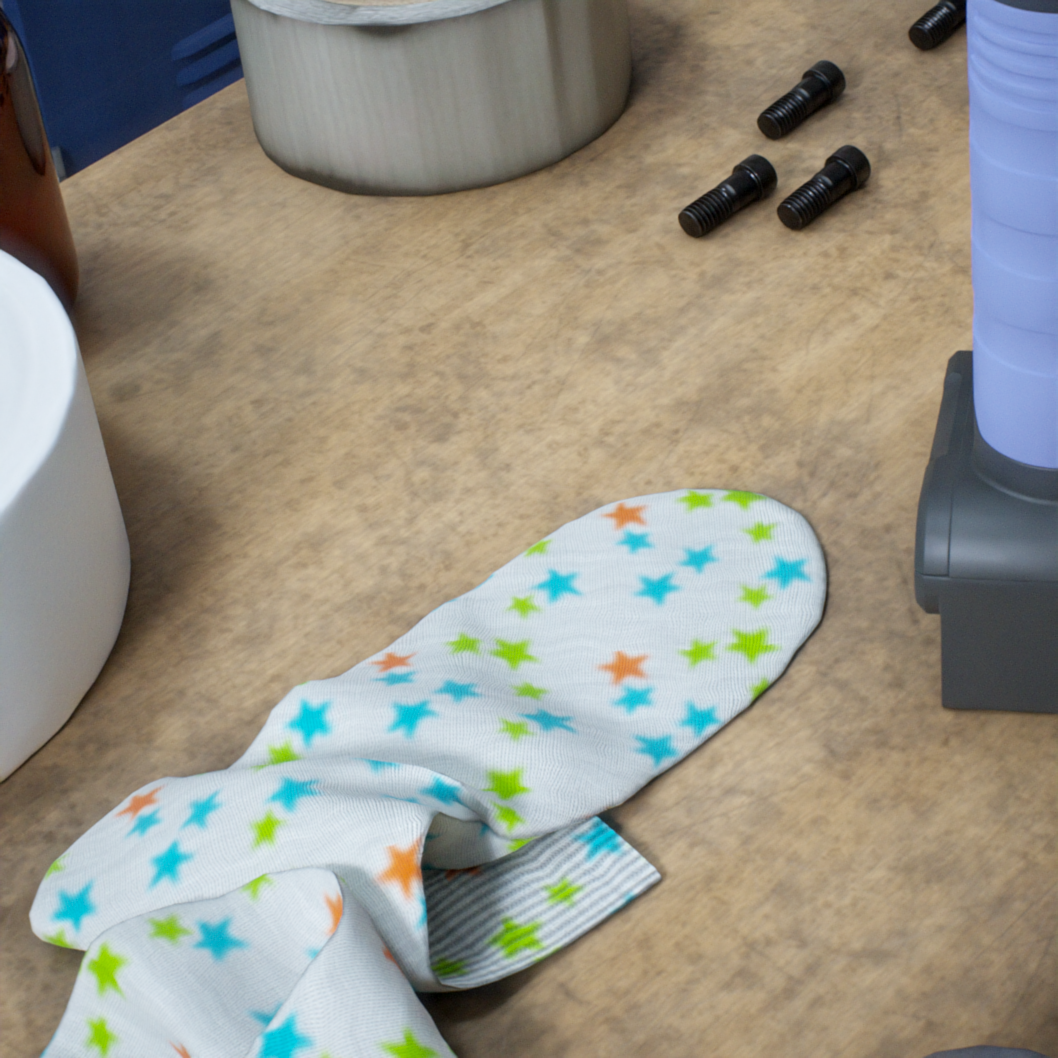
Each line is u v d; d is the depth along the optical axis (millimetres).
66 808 477
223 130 678
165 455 563
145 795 464
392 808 429
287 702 479
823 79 640
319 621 511
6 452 480
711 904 436
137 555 536
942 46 662
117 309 614
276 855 431
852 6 686
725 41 679
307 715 475
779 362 560
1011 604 446
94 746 490
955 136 625
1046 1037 402
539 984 427
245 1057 400
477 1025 422
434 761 460
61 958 447
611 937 433
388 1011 399
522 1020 421
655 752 464
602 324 581
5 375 500
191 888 434
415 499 539
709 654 484
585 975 427
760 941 428
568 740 460
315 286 610
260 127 659
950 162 616
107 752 488
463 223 623
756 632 487
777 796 455
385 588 517
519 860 447
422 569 520
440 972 426
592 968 428
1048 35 390
